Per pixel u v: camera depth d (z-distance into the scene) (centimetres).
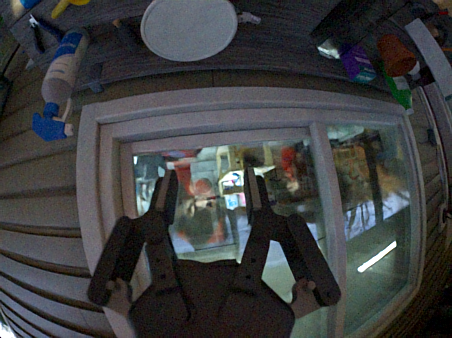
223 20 22.1
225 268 8.0
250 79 49.2
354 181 695.3
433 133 70.7
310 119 51.9
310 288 7.1
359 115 58.2
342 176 770.3
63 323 20.9
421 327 42.2
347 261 217.6
